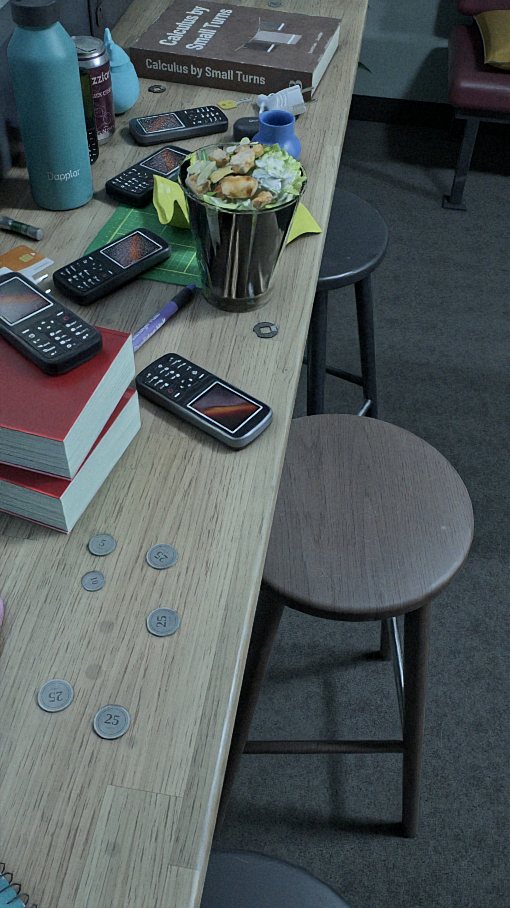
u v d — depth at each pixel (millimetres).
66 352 660
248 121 1093
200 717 570
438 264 2646
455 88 2557
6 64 999
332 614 967
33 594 633
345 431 1154
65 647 603
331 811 1491
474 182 3002
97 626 616
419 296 2529
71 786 536
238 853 777
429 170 3049
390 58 3112
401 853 1445
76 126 931
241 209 759
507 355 2356
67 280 873
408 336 2399
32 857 506
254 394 788
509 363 2333
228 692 584
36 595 632
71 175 963
